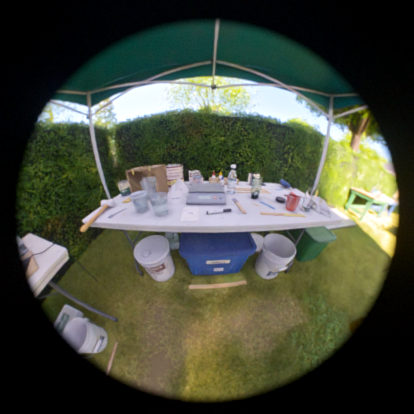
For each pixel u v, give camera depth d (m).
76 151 0.833
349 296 0.448
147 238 0.911
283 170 1.731
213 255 0.722
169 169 0.864
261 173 1.720
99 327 0.391
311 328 0.406
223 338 0.494
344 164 1.473
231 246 0.789
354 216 1.618
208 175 1.815
